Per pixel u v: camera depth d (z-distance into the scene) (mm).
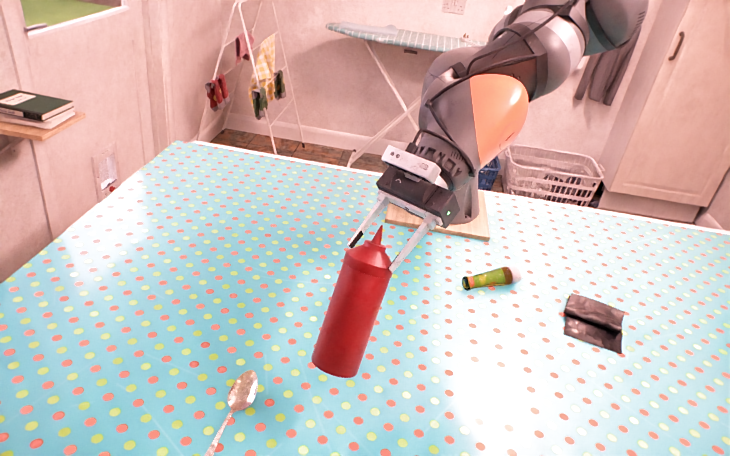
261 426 892
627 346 1180
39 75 2141
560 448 929
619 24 1008
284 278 1236
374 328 1127
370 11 3516
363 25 3377
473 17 3447
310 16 3584
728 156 3298
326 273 1272
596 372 1098
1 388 899
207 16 3440
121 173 2906
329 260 1319
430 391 1000
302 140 3898
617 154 3480
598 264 1455
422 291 1257
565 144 3768
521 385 1042
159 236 1321
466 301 1245
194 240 1324
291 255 1318
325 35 3630
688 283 1427
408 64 3646
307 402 944
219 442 858
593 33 1038
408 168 799
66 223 2500
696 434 994
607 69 3340
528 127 3745
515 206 1693
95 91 2544
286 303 1162
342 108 3862
